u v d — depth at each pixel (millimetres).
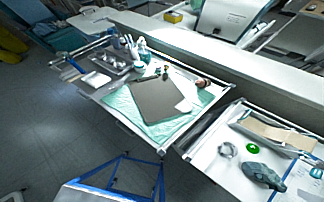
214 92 522
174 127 445
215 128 450
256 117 498
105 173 1102
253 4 465
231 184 398
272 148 440
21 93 1610
